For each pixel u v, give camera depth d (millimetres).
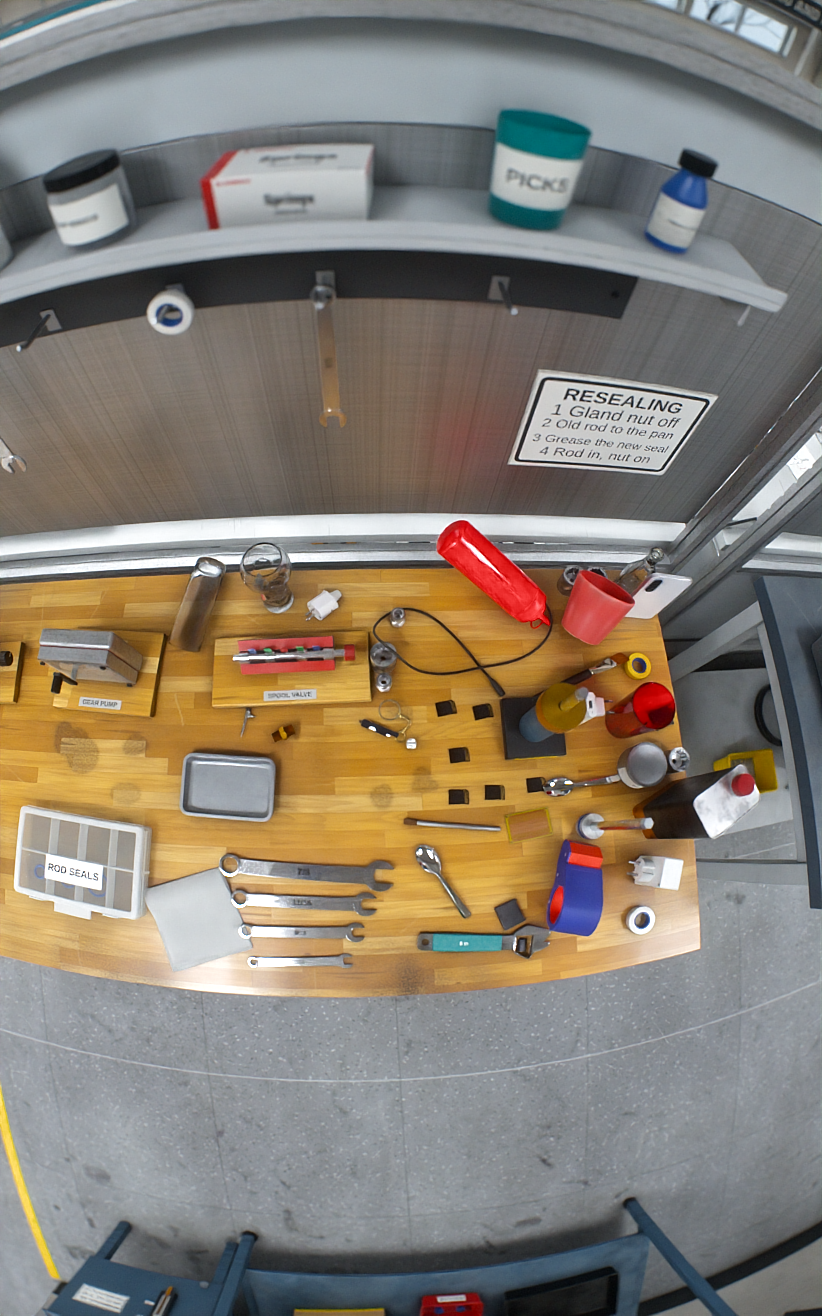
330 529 986
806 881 826
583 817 772
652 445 742
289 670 811
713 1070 1280
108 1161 1022
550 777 812
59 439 648
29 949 636
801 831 876
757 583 1006
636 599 854
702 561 1227
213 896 700
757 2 1848
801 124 247
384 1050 1307
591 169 350
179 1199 999
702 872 1213
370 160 307
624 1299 741
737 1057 1295
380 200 356
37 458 676
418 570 930
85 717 791
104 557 967
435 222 320
